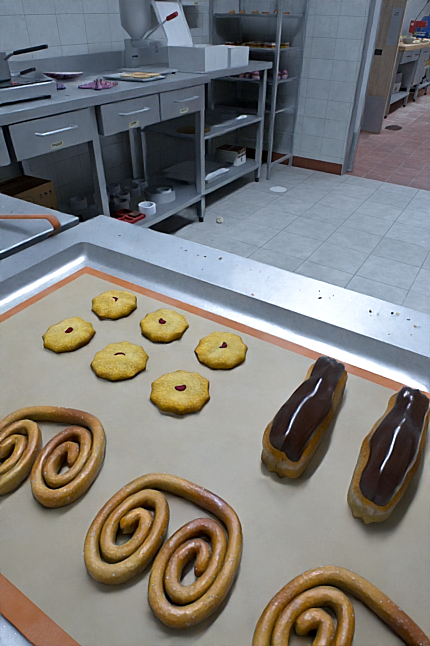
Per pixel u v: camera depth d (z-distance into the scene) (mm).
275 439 310
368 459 296
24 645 232
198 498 292
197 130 2548
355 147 3701
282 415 321
